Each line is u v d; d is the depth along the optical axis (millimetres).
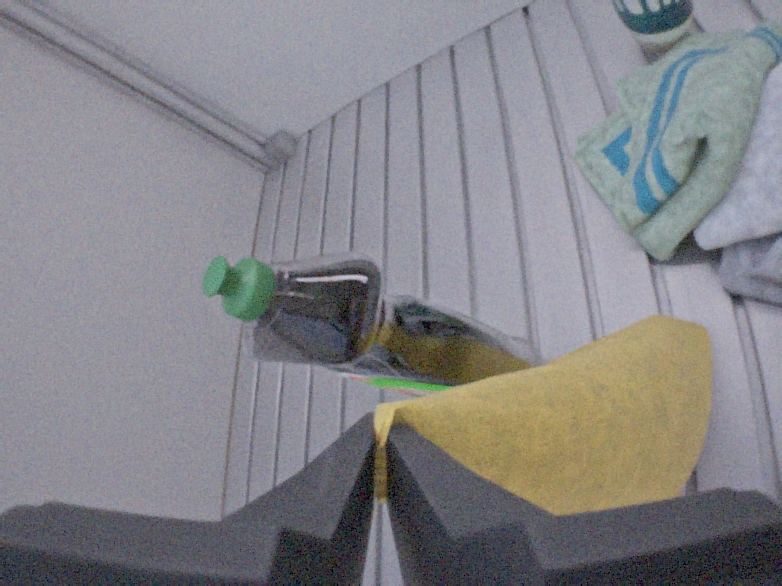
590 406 139
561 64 458
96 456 473
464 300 445
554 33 478
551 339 374
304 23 561
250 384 626
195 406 595
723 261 285
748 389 261
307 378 554
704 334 277
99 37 552
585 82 431
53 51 524
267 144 759
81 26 531
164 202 633
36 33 498
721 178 250
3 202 452
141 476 509
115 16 527
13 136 473
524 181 443
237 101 692
